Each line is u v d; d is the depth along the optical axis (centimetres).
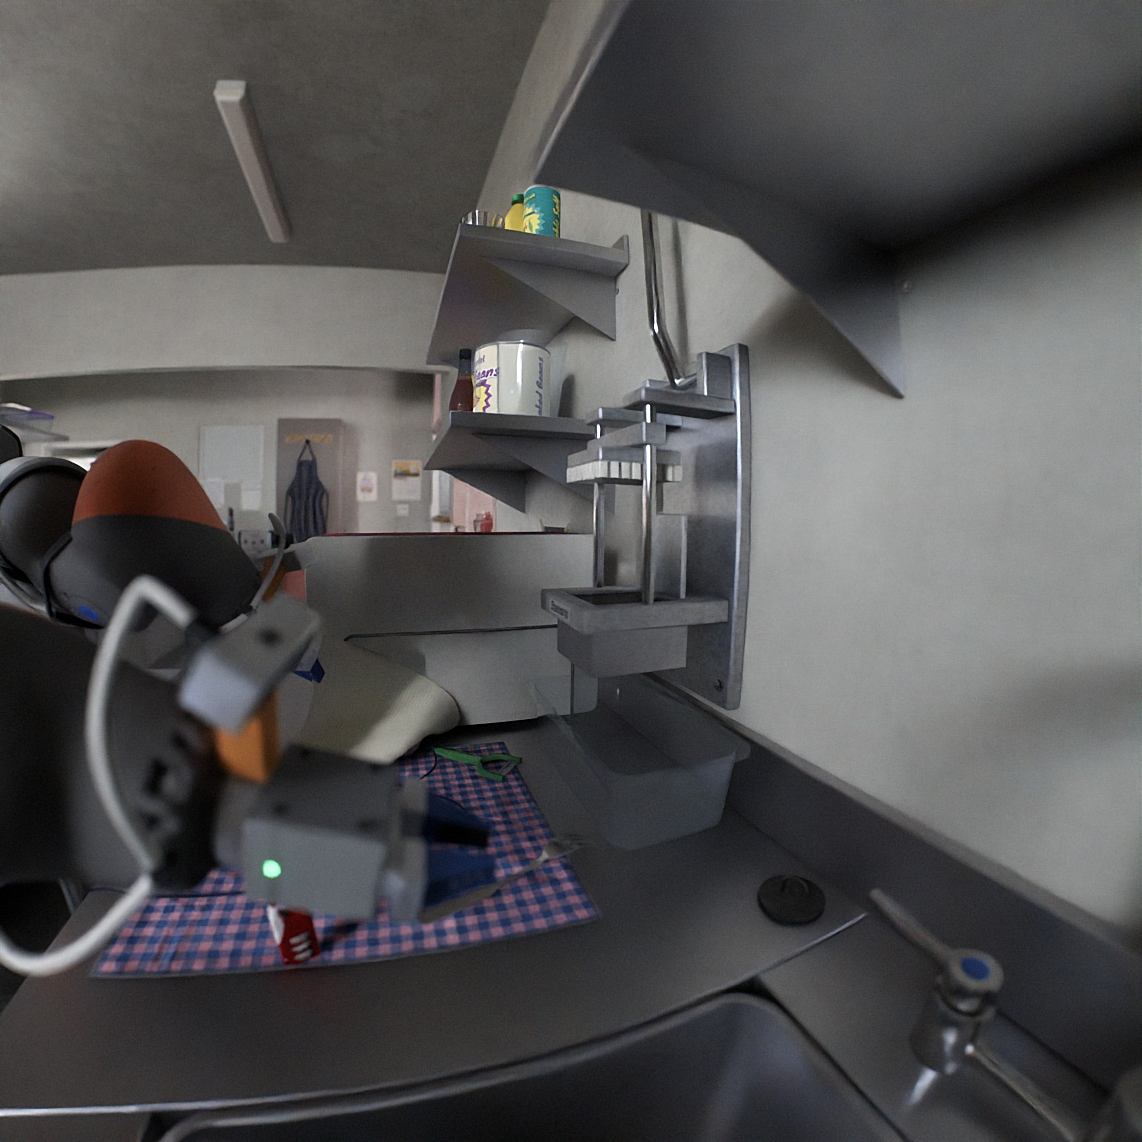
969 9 12.0
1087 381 21.2
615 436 55.2
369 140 186.7
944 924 26.6
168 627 227.6
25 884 102.4
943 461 31.7
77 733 14.4
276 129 168.5
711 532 57.7
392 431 497.3
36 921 91.1
